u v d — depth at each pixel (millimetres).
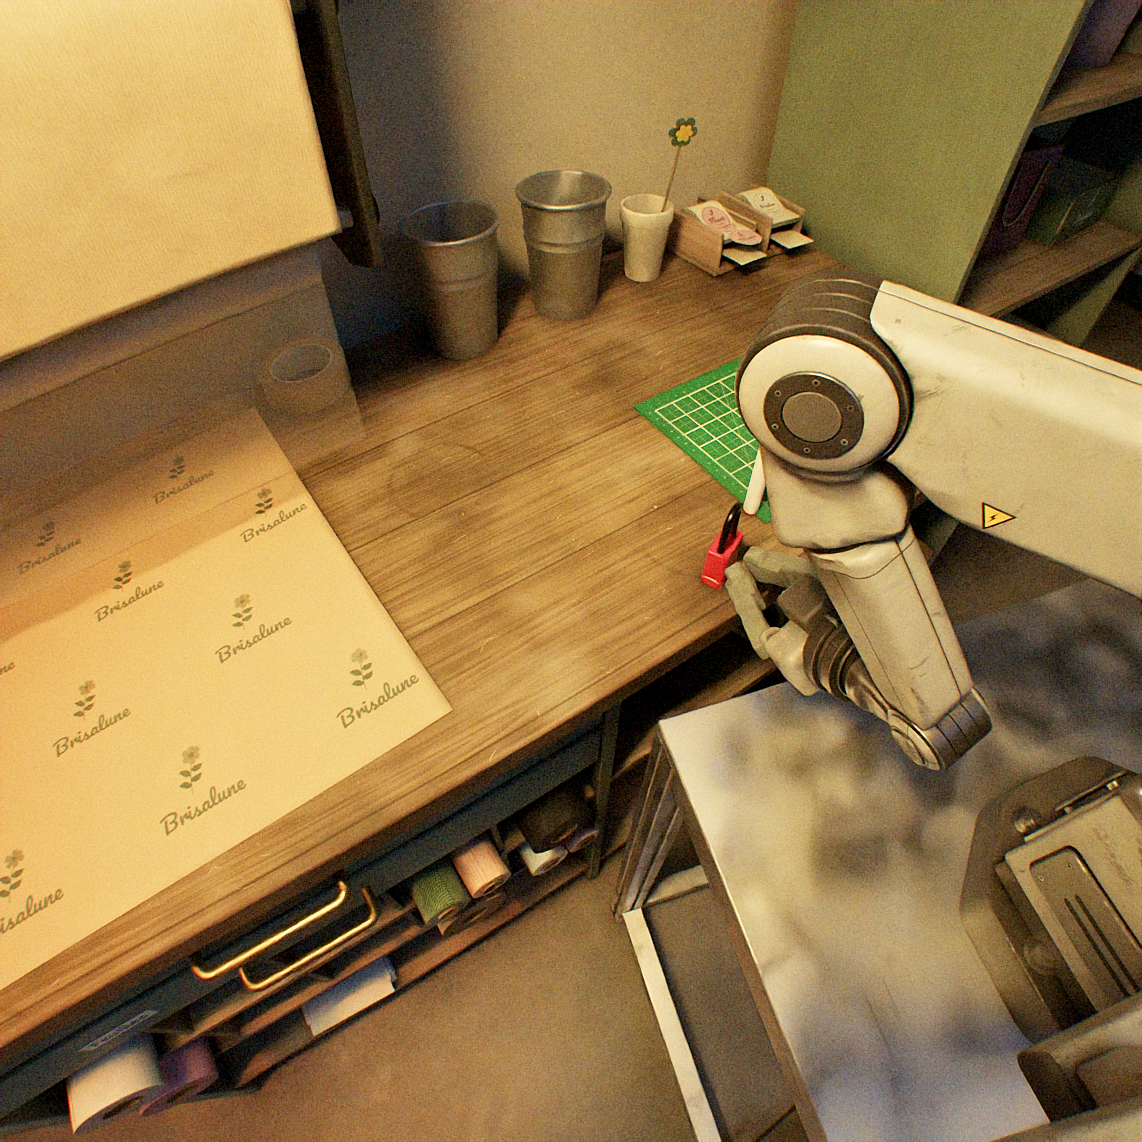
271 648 595
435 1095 1063
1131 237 1237
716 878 501
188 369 811
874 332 227
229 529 684
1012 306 1064
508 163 867
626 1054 1101
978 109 748
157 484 730
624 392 806
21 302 397
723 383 811
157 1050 680
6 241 370
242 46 375
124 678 576
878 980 438
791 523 309
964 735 363
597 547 660
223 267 463
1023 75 689
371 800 509
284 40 385
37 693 565
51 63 329
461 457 742
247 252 466
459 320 802
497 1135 1025
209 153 406
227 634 604
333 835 492
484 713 554
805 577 474
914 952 448
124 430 812
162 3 341
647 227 887
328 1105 1049
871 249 984
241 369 856
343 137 478
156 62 356
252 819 498
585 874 1300
